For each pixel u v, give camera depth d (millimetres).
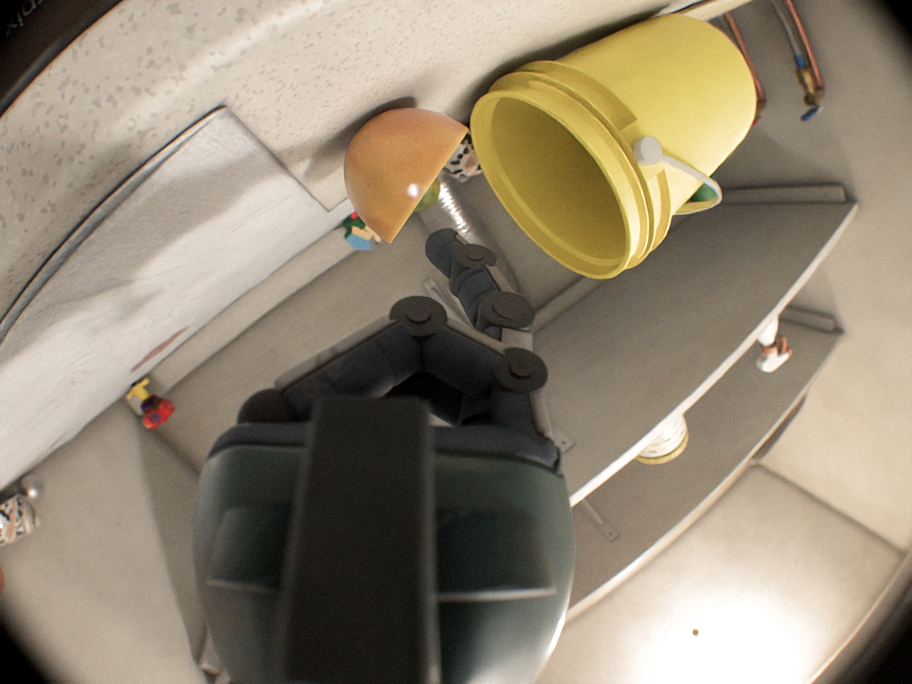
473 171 396
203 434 732
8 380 87
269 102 90
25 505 268
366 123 161
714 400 828
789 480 1192
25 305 70
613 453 456
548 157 337
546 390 657
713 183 205
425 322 89
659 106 191
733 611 950
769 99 572
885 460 683
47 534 321
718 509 1322
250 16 57
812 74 409
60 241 68
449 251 130
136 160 68
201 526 53
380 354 81
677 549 1294
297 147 143
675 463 758
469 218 654
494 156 317
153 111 58
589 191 344
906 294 488
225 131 82
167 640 388
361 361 78
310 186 229
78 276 82
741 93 210
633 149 180
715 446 725
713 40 200
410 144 150
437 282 796
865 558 749
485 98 228
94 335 144
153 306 195
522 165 332
